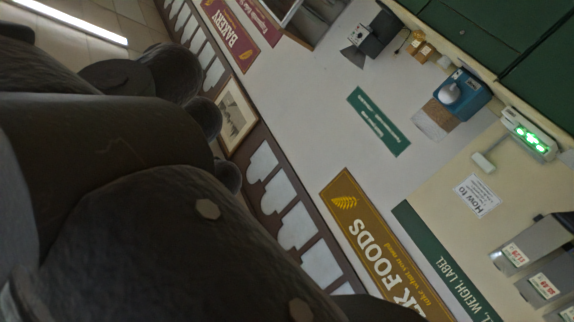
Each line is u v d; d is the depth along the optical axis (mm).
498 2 2134
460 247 2584
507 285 2342
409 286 2838
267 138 4345
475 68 2154
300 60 4189
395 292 2911
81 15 5212
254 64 4814
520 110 2060
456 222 2632
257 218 4225
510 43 2051
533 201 2318
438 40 2349
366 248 3166
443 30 2355
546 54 1916
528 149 2361
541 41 1964
